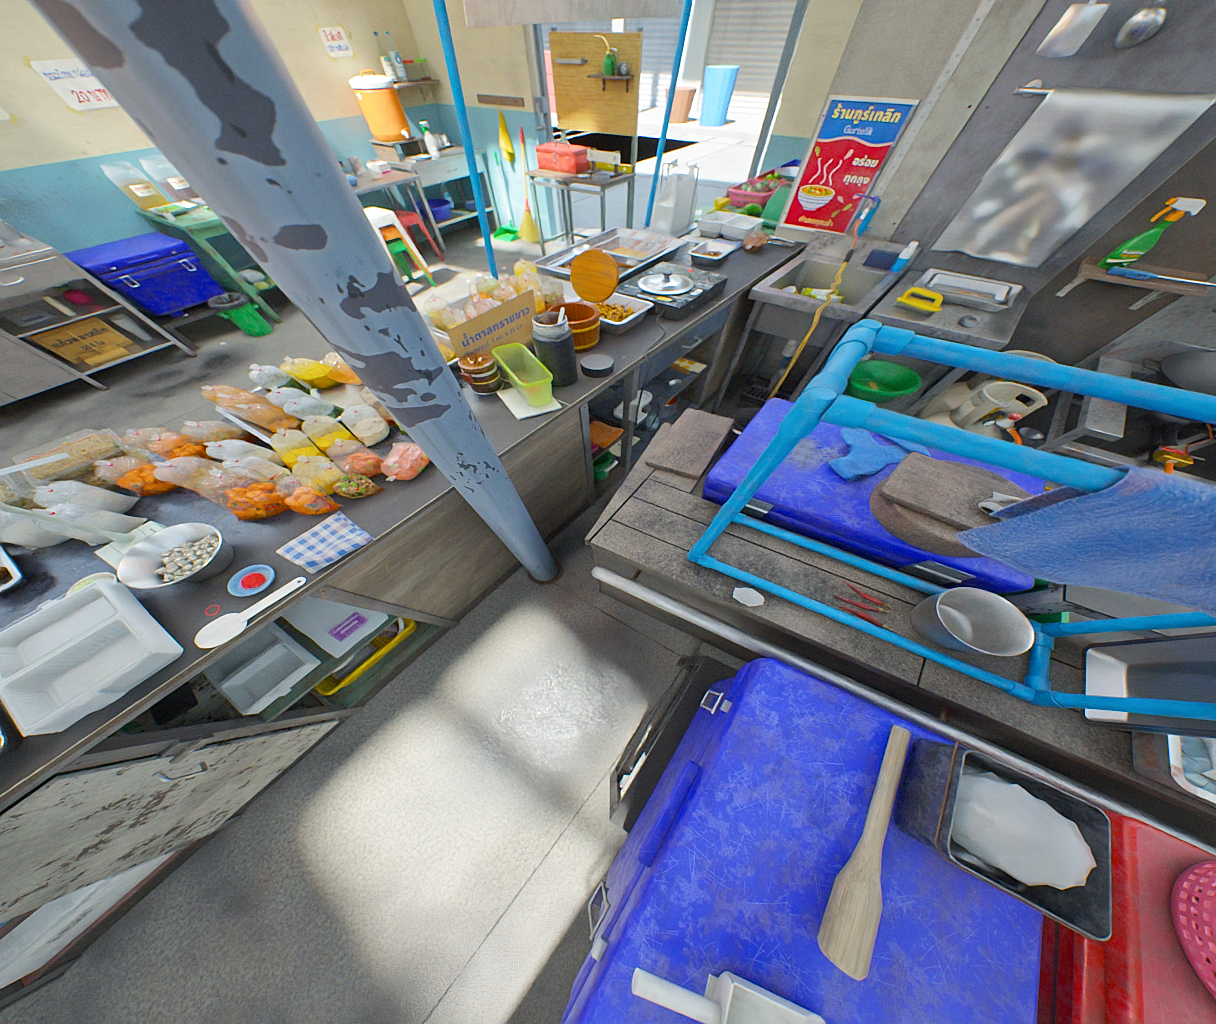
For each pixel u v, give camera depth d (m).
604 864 1.139
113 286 2.452
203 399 2.519
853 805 0.571
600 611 1.609
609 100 2.747
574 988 0.542
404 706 1.402
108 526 0.799
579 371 1.200
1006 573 0.764
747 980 0.471
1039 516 0.337
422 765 1.293
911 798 0.553
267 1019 0.973
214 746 0.882
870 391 1.791
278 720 1.037
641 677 1.451
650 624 1.573
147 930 1.070
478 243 4.080
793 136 2.444
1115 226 1.300
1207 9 0.951
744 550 0.898
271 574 0.768
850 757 0.607
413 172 3.297
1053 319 1.576
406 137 3.212
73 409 2.474
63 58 2.126
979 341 1.351
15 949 0.862
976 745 0.702
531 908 1.086
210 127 0.261
